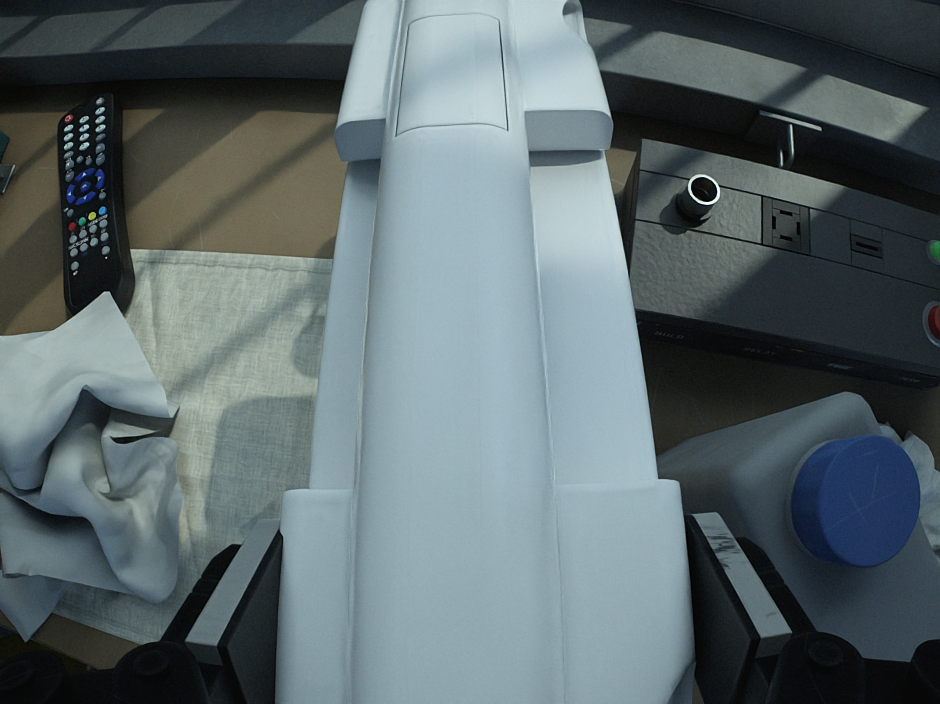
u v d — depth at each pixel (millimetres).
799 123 359
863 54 371
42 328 405
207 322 396
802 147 382
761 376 369
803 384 367
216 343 392
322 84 435
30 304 410
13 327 407
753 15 373
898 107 356
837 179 398
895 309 312
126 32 406
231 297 399
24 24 422
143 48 400
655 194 334
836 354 321
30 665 59
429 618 79
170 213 418
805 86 361
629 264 326
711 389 370
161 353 393
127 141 437
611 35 375
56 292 411
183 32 399
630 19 378
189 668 64
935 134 350
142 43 401
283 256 403
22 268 418
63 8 422
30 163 442
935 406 356
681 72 366
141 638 349
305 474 370
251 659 78
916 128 352
